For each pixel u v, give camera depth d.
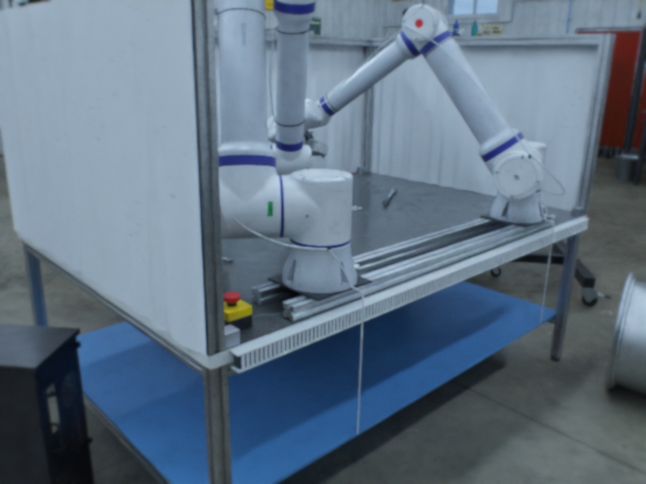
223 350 1.235
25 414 1.465
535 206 2.140
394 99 3.129
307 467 1.929
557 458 1.996
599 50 2.275
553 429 2.157
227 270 1.717
